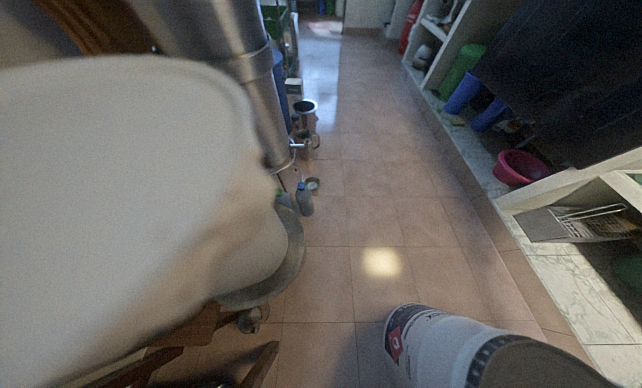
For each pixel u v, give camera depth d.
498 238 0.747
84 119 0.117
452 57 1.149
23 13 0.279
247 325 0.544
